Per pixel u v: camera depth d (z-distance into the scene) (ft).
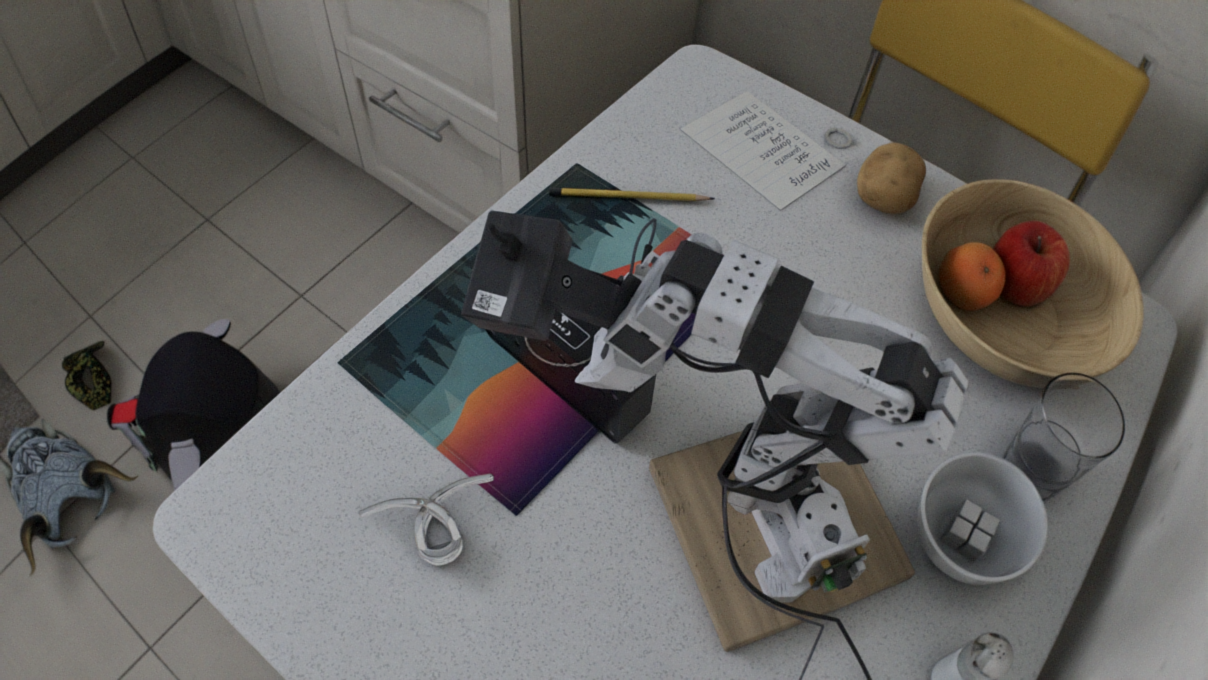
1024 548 2.110
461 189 5.101
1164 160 3.728
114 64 6.257
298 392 2.465
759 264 1.613
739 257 1.620
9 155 5.864
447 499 2.292
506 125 4.347
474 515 2.268
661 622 2.114
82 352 5.282
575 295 1.710
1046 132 3.508
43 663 4.264
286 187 6.253
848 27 4.551
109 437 5.088
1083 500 2.283
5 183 6.182
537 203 2.864
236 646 4.407
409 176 5.452
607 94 4.850
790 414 1.870
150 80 6.888
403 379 2.488
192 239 5.979
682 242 1.659
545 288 1.660
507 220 1.701
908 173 2.753
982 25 3.437
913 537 2.235
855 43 4.593
